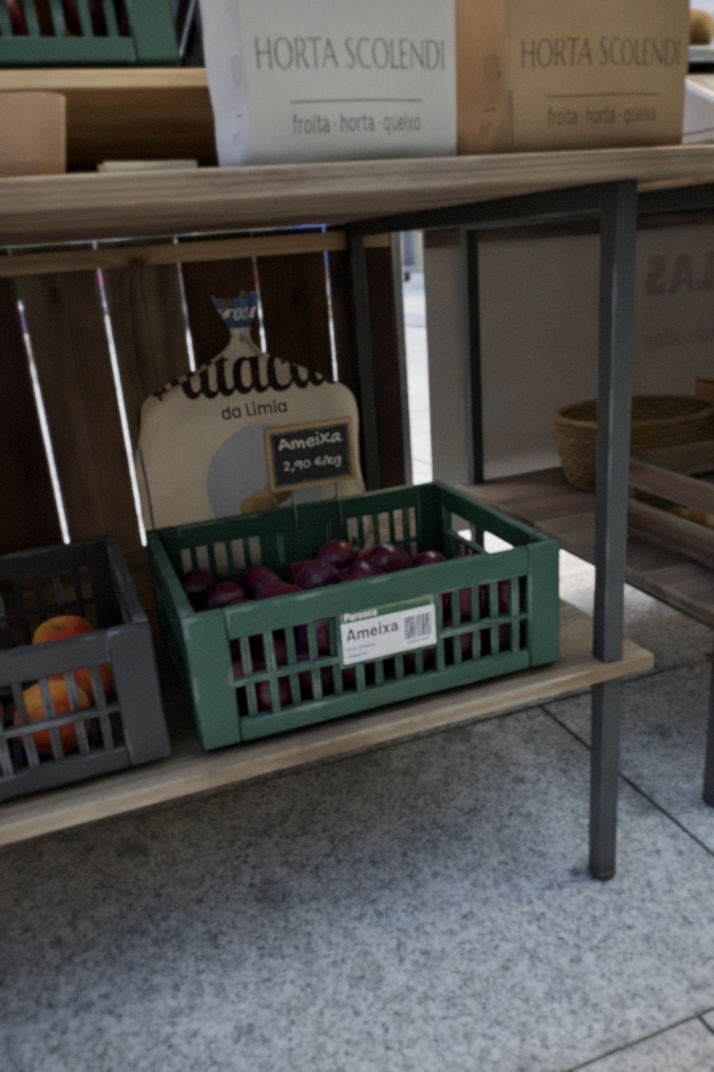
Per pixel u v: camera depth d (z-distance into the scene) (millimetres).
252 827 1185
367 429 1547
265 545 1080
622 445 861
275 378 1202
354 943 974
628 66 724
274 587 971
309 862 1108
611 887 1026
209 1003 910
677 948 933
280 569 1097
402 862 1095
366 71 652
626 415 852
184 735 861
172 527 1034
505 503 1522
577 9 692
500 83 735
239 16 612
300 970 943
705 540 1156
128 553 1418
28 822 747
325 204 799
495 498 1558
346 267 1477
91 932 1020
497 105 753
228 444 1172
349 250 1449
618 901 1004
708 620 1052
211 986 931
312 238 1439
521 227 1617
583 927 971
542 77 706
